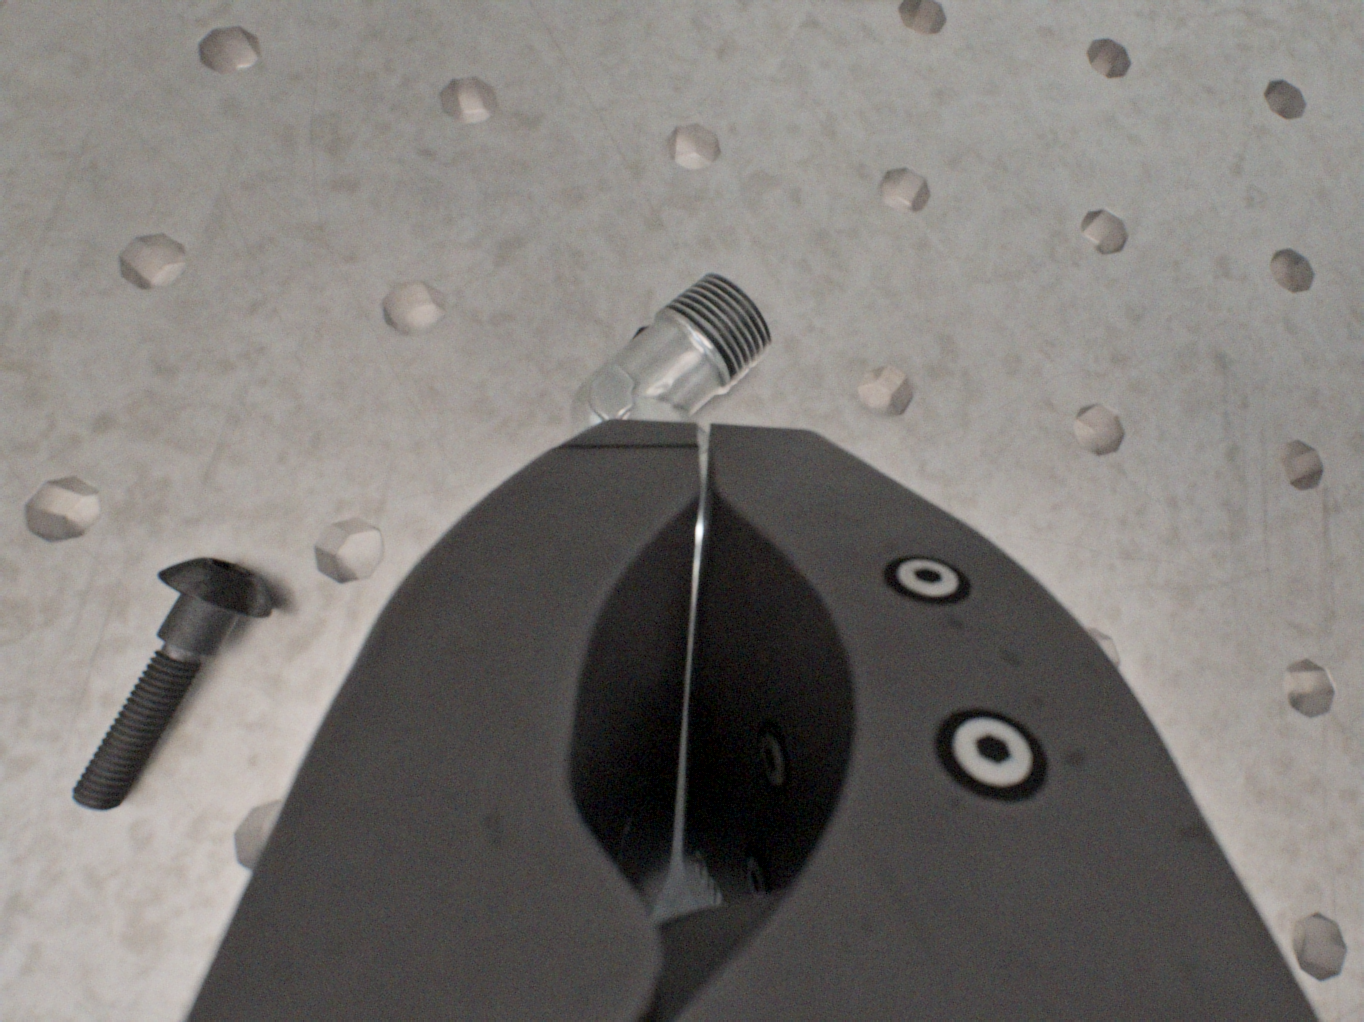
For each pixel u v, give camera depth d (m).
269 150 0.187
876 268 0.204
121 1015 0.145
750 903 0.066
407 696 0.062
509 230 0.192
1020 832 0.058
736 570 0.095
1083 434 0.215
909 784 0.061
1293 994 0.052
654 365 0.167
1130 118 0.227
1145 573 0.195
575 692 0.064
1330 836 0.187
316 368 0.177
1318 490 0.208
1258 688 0.193
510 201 0.193
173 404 0.171
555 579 0.075
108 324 0.173
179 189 0.182
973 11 0.228
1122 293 0.213
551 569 0.077
